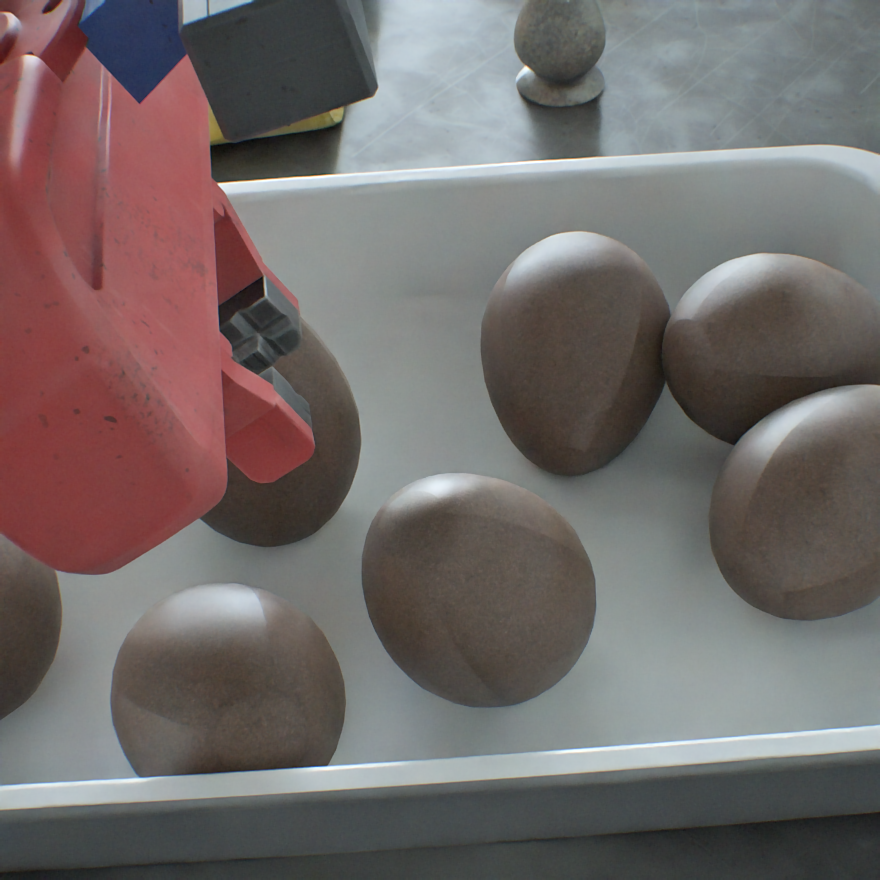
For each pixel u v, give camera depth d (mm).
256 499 552
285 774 460
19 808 456
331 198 635
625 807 486
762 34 788
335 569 578
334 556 582
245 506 554
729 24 795
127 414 347
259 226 639
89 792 458
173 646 477
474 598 488
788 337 558
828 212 641
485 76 773
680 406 583
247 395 427
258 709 468
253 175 730
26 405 345
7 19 405
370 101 763
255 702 468
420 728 532
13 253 333
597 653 549
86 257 373
